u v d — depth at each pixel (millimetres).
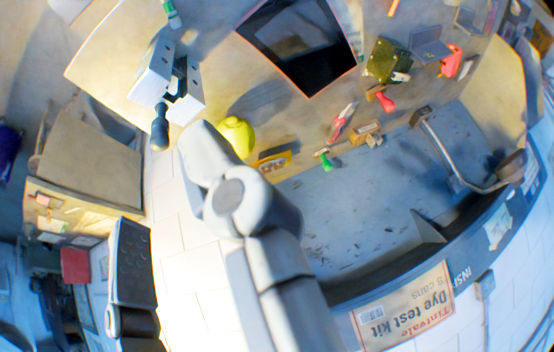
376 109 451
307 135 471
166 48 152
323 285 537
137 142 1042
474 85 383
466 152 470
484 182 406
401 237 500
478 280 312
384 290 338
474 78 364
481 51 237
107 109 901
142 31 134
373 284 382
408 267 354
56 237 657
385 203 553
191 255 750
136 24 123
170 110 158
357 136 492
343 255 549
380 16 189
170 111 159
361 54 265
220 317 621
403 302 321
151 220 894
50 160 402
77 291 1032
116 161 823
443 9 146
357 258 531
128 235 53
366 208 571
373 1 163
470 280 332
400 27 208
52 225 538
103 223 764
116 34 118
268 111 347
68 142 516
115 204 731
